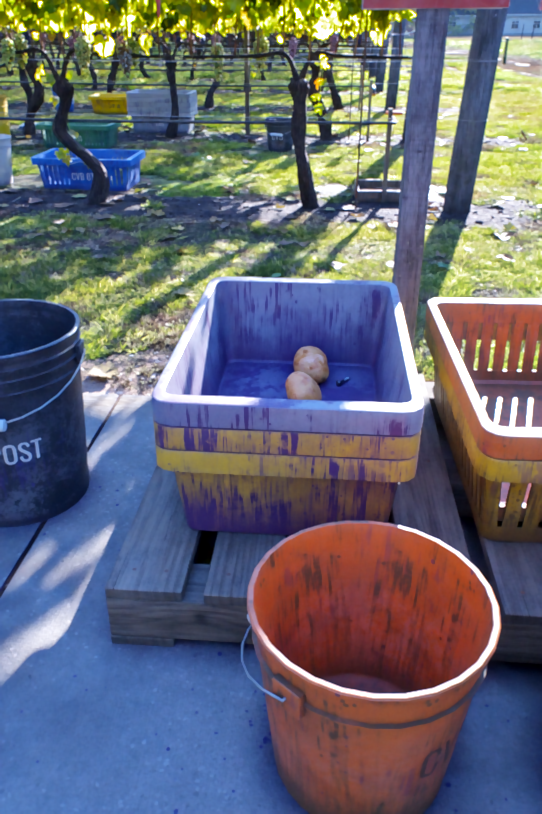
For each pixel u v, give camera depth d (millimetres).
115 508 1418
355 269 2854
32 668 1064
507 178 4567
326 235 3312
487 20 3282
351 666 1033
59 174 4224
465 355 1554
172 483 1297
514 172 4776
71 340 1298
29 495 1340
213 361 1425
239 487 1110
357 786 793
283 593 928
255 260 2974
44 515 1378
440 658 940
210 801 882
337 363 1559
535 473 1033
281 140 5676
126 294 2562
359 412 992
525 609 1018
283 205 3791
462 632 888
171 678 1047
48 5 3342
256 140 6043
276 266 2832
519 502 1101
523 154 5503
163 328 2256
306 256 3011
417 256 1614
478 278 2751
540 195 4118
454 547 1139
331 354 1556
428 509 1229
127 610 1070
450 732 785
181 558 1112
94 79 11216
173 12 3485
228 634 1076
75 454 1390
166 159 5155
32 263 2903
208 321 1399
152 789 896
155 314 2382
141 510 1224
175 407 1013
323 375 1448
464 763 929
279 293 1515
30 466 1311
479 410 1076
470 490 1219
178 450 1049
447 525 1189
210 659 1078
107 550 1303
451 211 3701
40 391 1259
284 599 933
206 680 1043
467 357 1556
